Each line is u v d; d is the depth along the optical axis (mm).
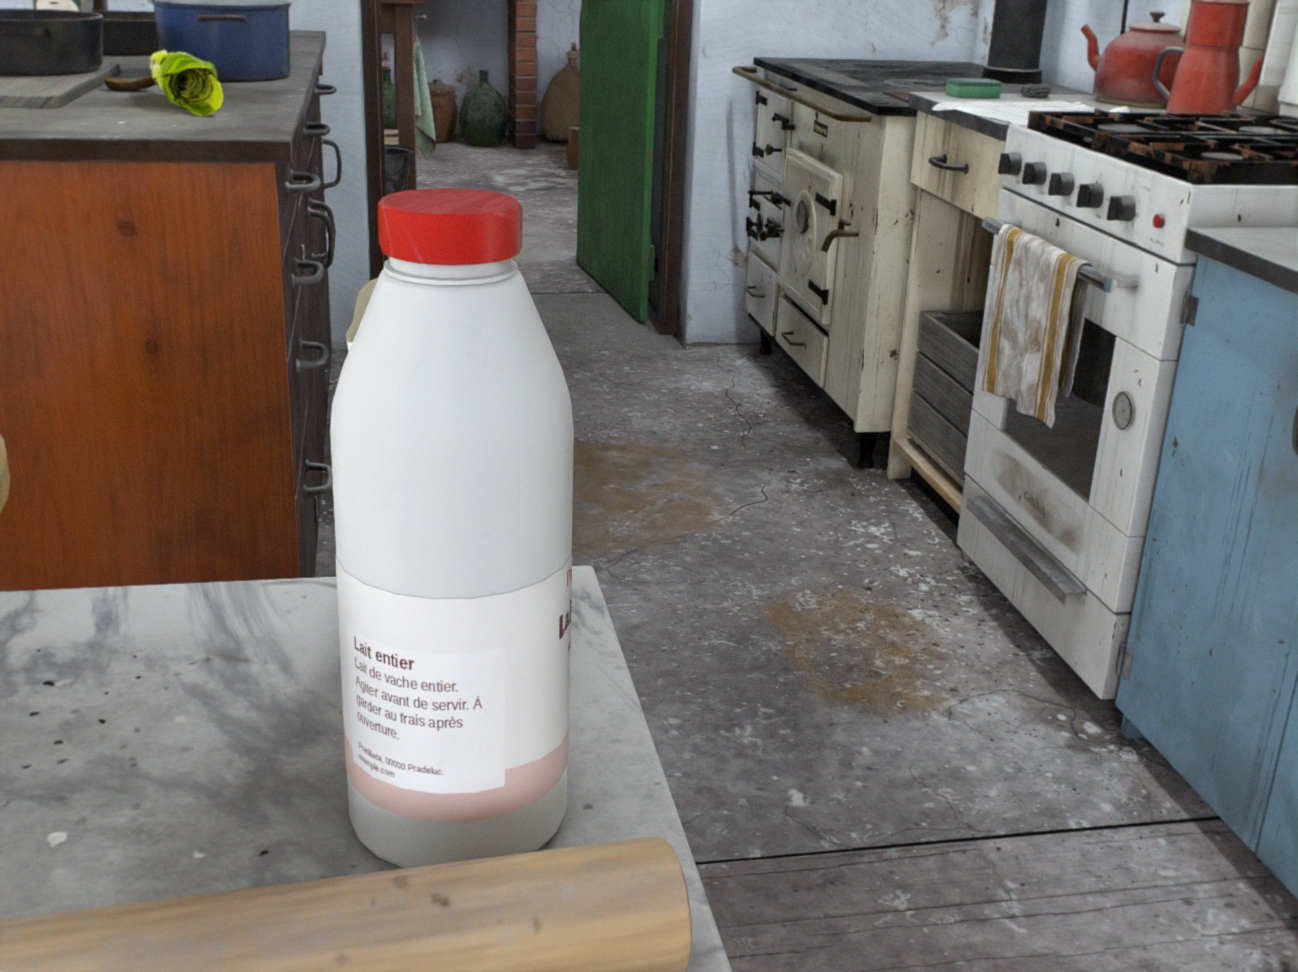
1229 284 1855
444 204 477
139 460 1926
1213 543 1911
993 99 2812
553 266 4978
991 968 1700
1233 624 1872
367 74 3786
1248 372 1821
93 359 1865
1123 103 2785
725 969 496
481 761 518
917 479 3151
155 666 675
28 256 1801
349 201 3793
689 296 4071
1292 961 1732
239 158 1798
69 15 2328
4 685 653
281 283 1874
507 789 527
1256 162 1951
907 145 2945
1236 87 2578
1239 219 1936
